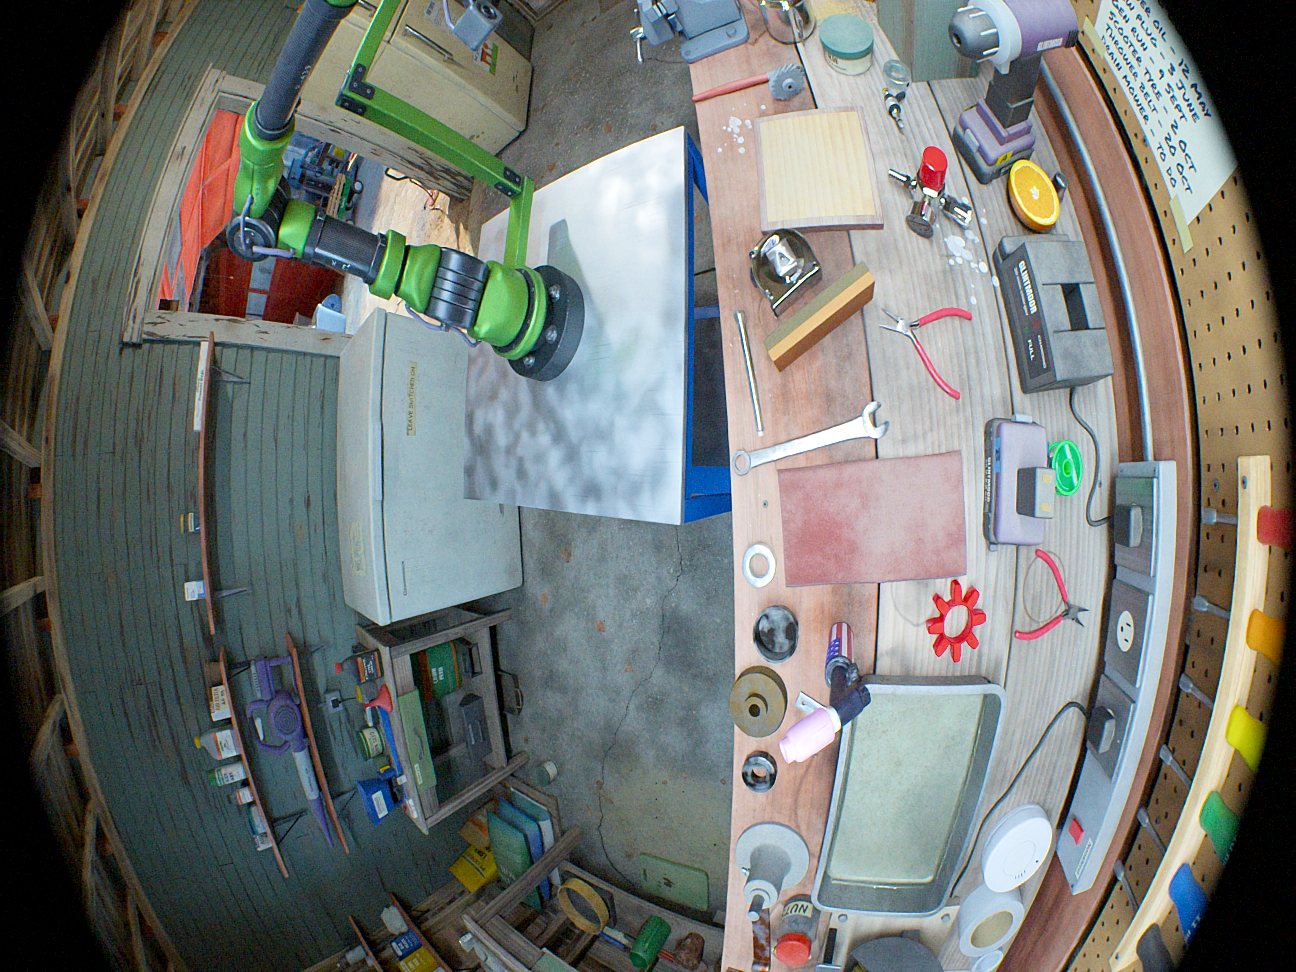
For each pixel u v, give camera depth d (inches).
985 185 11.26
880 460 15.36
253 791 31.19
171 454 28.79
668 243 21.47
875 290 15.29
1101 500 9.02
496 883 77.14
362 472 49.64
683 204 20.83
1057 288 8.23
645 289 22.39
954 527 13.53
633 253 22.73
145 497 23.51
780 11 13.35
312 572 55.89
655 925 52.36
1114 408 8.22
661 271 21.79
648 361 22.45
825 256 16.43
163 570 26.57
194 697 29.08
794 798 17.85
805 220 16.26
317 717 52.41
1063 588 10.23
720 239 19.23
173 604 27.86
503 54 65.41
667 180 21.28
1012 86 6.11
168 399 27.37
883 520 15.41
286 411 51.05
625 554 65.18
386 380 50.44
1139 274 4.50
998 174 10.32
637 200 22.45
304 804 45.25
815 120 15.27
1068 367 8.36
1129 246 4.67
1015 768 11.19
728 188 18.76
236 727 31.38
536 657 77.57
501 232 29.49
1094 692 8.64
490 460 30.14
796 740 10.18
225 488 39.49
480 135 73.77
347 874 48.92
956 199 11.61
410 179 83.92
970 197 12.06
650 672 63.41
